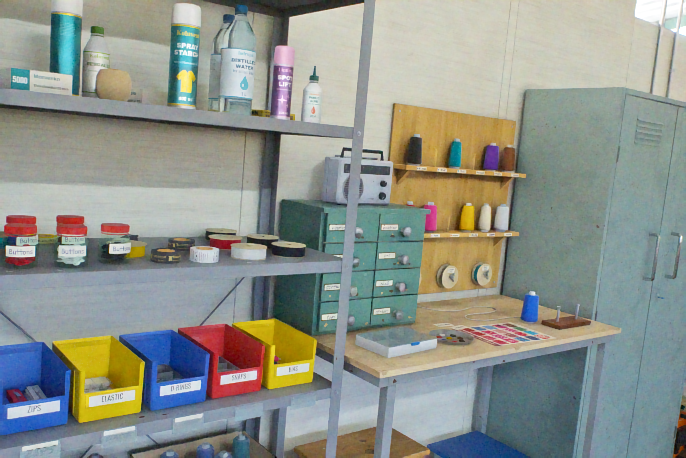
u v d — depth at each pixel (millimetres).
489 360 2057
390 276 2190
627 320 2785
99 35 1549
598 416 2516
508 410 2944
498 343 2140
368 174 2177
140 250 1591
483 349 2058
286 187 2209
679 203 2904
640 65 3396
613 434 2865
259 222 2167
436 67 2536
